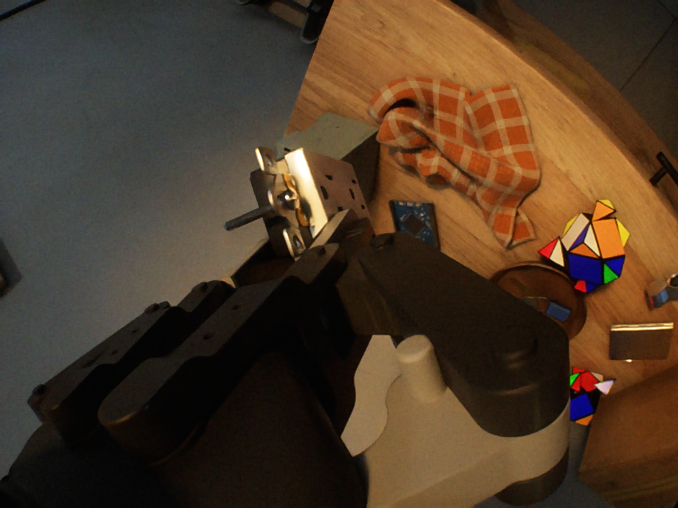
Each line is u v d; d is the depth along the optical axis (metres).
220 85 0.658
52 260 0.386
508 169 0.344
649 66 0.665
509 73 0.311
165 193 0.496
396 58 0.371
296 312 0.070
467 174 0.386
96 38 0.635
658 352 0.342
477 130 0.353
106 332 0.372
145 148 0.525
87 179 0.462
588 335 0.419
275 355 0.060
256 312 0.061
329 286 0.083
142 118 0.554
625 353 0.380
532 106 0.317
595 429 0.418
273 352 0.061
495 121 0.346
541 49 0.722
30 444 0.054
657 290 0.304
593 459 0.375
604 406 0.435
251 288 0.072
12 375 0.295
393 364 0.475
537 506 0.410
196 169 0.536
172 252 0.455
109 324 0.379
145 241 0.449
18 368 0.303
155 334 0.077
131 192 0.478
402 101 0.377
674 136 0.717
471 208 0.431
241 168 0.565
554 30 0.799
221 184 0.537
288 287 0.070
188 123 0.580
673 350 0.334
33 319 0.340
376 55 0.381
